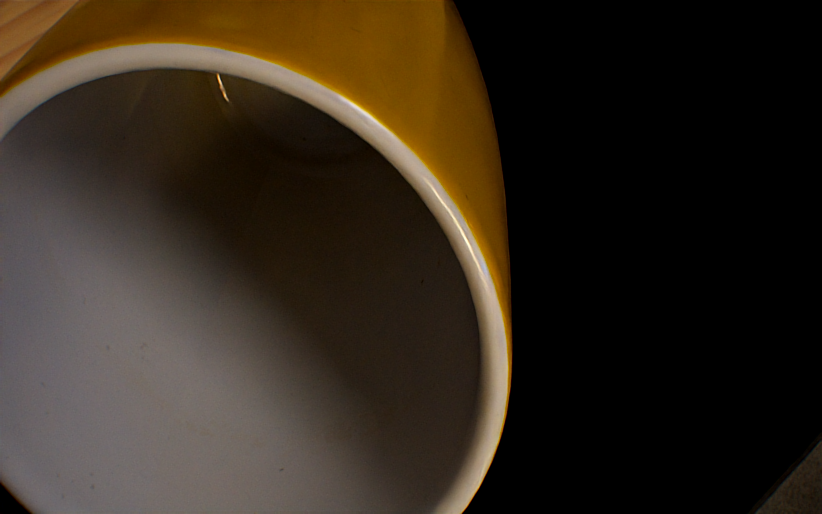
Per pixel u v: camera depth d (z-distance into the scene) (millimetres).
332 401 200
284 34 130
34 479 165
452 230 134
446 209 132
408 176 131
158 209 216
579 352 1718
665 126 1783
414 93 138
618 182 1741
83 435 176
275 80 126
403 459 176
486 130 162
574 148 1695
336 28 137
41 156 173
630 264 1760
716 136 1839
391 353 202
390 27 147
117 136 204
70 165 187
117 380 188
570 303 1705
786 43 1909
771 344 1924
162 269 211
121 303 198
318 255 232
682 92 1797
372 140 129
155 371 196
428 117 137
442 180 131
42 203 177
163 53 125
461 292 186
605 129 1723
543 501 1697
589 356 1728
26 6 439
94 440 178
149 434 187
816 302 1975
